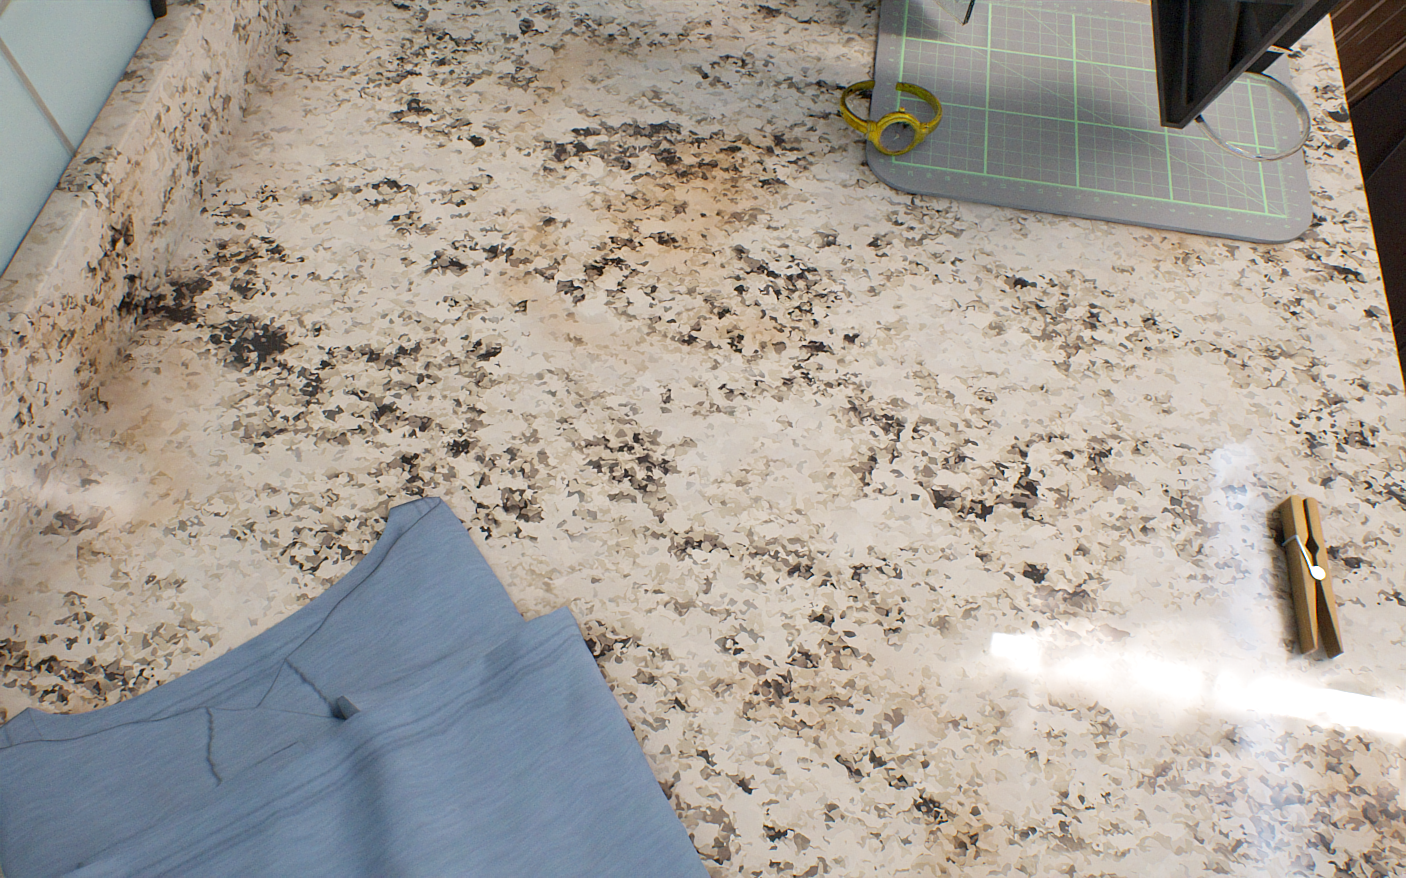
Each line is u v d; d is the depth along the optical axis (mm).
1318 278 541
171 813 400
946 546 465
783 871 399
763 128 585
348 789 396
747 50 615
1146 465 486
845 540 465
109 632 439
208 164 553
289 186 559
